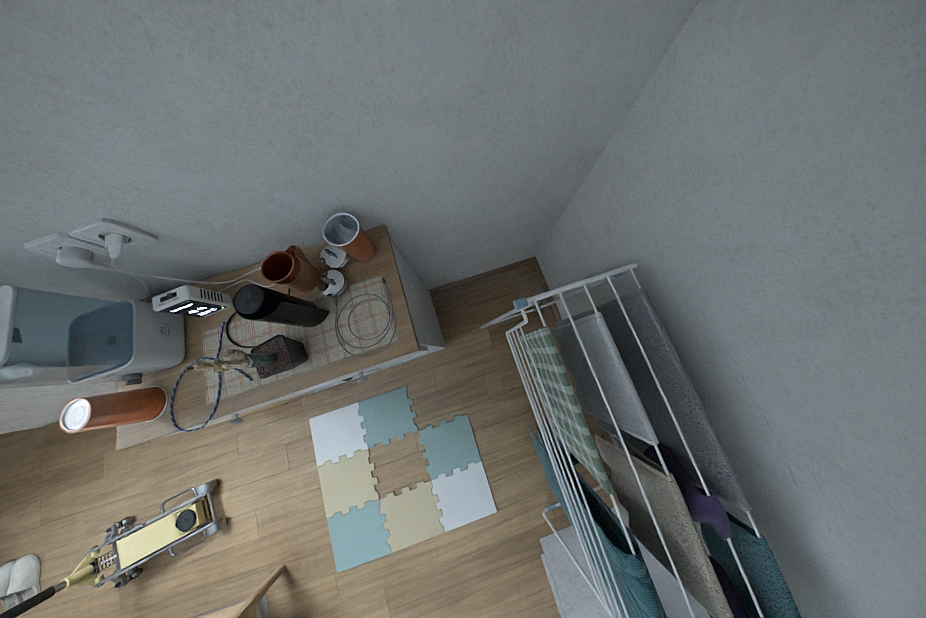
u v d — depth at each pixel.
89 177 0.333
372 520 1.177
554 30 0.360
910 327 0.284
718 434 0.610
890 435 0.324
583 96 0.492
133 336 0.499
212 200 0.438
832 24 0.269
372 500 1.197
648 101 0.519
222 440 1.260
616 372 0.509
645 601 0.409
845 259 0.321
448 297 1.456
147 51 0.246
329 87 0.338
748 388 0.504
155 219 0.432
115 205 0.383
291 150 0.404
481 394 1.330
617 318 0.644
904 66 0.235
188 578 1.113
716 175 0.442
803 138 0.324
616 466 0.630
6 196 0.313
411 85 0.371
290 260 0.596
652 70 0.481
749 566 0.460
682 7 0.381
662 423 0.585
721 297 0.503
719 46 0.376
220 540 1.154
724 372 0.546
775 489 0.507
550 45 0.379
